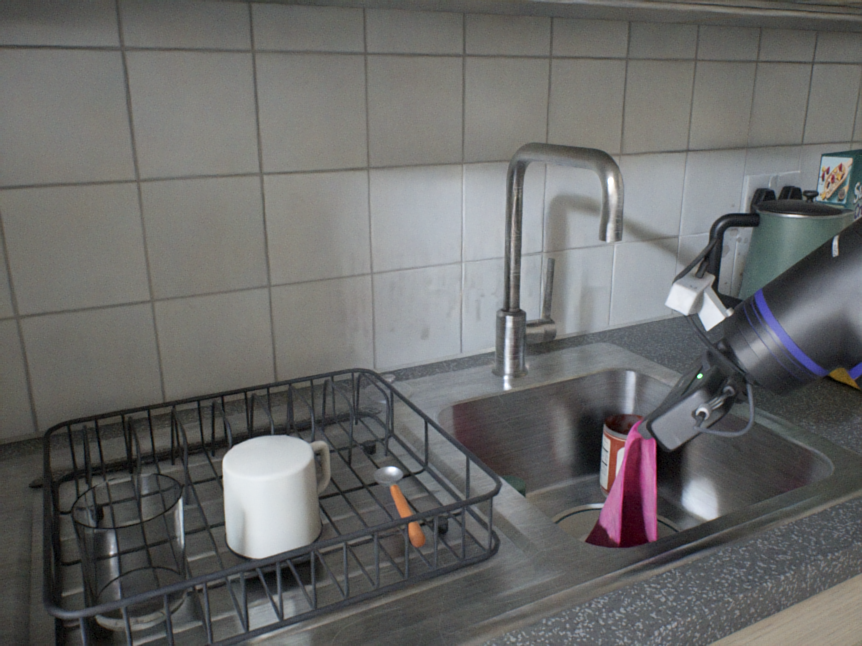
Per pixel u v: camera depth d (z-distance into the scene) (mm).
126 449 801
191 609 603
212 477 776
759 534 695
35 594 622
